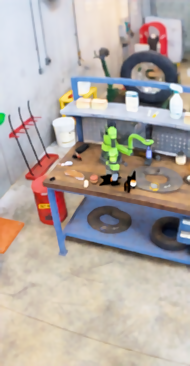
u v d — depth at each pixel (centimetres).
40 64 355.9
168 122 203.0
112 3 506.5
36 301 263.6
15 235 318.8
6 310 259.2
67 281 275.8
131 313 247.7
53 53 378.9
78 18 406.2
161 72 467.8
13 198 366.0
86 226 289.6
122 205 305.7
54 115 435.7
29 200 360.0
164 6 840.1
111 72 605.0
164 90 465.2
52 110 426.1
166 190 213.7
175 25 693.7
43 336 239.8
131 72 465.7
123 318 245.2
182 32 737.2
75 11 389.9
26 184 383.2
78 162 249.7
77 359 223.8
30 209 348.4
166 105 484.6
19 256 301.1
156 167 234.3
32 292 270.5
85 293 265.4
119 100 513.4
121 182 225.9
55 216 262.5
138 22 699.6
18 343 236.5
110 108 225.7
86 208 307.0
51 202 252.0
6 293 271.7
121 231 279.8
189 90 199.8
